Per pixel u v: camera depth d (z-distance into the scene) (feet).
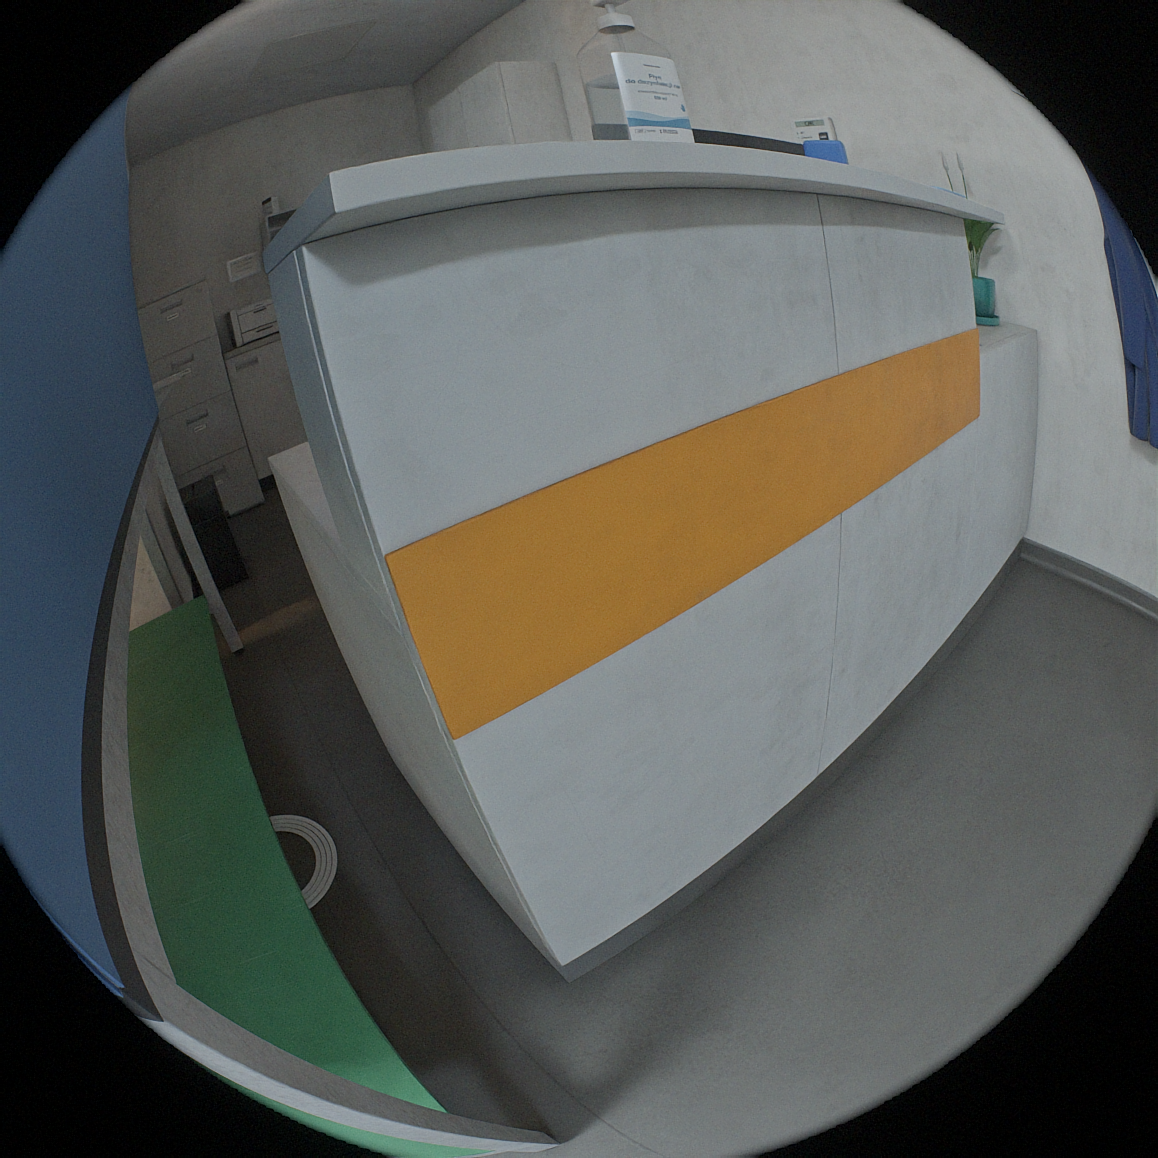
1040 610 4.386
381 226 1.165
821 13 3.627
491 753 1.787
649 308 1.628
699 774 2.470
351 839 3.744
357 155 10.919
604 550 1.768
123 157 2.765
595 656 1.874
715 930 2.800
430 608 1.510
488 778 1.811
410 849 3.641
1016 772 3.056
